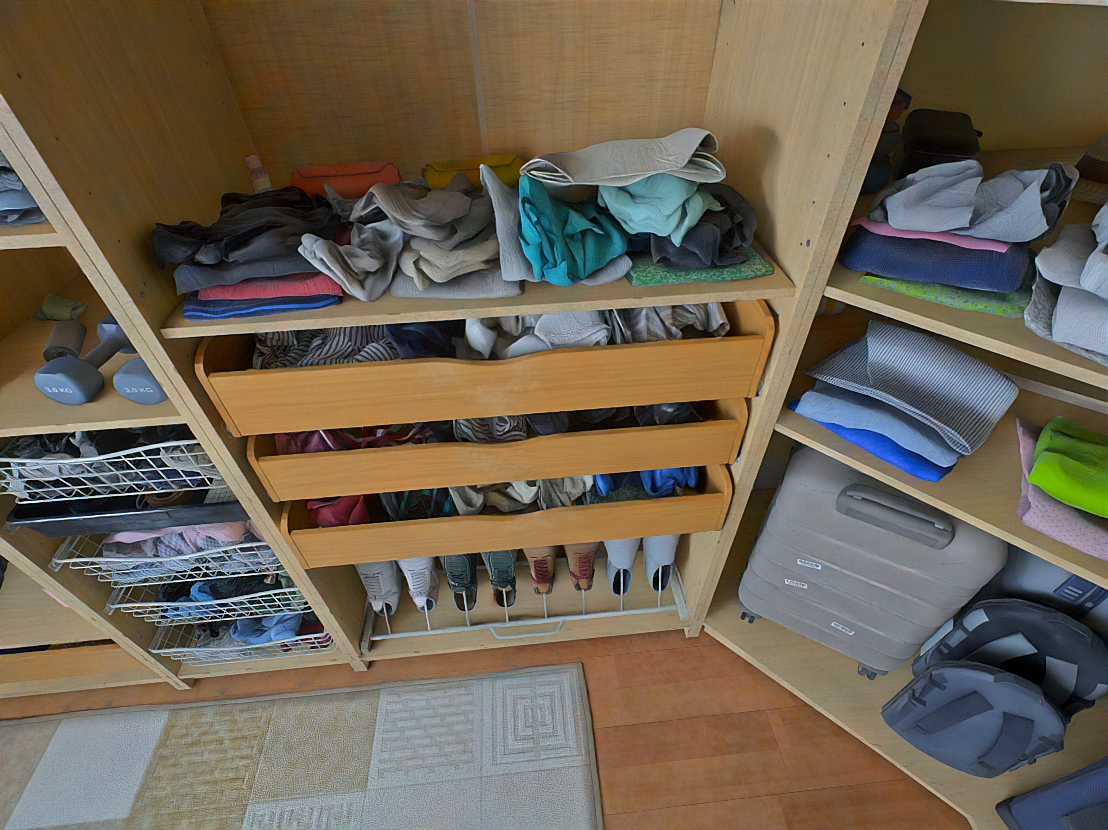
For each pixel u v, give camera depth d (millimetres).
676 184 798
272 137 1119
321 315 803
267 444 1032
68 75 657
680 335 956
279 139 1123
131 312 748
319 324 803
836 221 757
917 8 593
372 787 1373
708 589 1454
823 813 1321
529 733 1458
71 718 1506
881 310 797
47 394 908
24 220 701
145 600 1408
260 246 771
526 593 1672
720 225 842
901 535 1093
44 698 1551
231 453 953
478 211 836
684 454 1086
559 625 1558
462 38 1035
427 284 798
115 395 938
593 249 829
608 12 1029
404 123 1125
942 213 734
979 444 889
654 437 1044
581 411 1135
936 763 1319
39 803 1360
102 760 1428
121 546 1235
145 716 1506
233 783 1384
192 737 1465
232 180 1029
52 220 657
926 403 935
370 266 793
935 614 1179
